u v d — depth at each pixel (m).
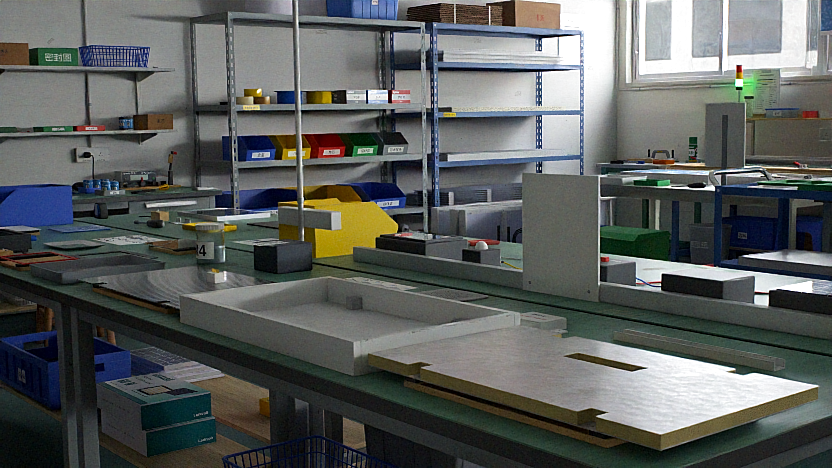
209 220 4.253
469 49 7.783
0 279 2.890
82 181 6.298
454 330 1.796
